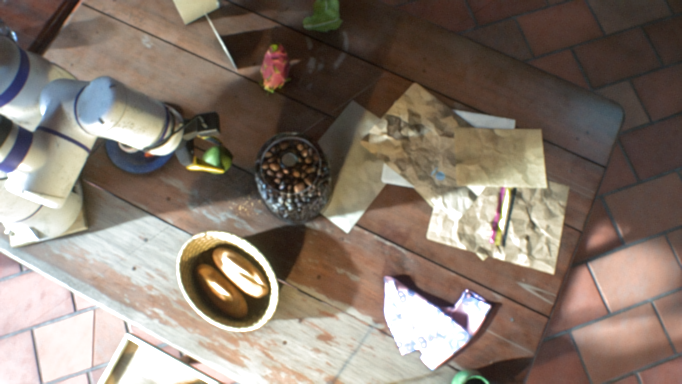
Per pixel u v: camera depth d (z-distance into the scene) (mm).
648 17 2277
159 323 1179
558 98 1325
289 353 1161
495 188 1258
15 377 1881
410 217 1243
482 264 1212
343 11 1394
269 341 1168
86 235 1233
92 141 934
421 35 1374
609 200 2055
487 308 1173
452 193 1253
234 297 1157
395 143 1289
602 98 1325
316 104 1322
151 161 1270
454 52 1360
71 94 883
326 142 1293
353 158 1282
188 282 1161
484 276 1205
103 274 1208
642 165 2093
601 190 2066
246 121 1309
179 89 1333
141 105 868
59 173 881
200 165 1042
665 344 1907
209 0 1356
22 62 970
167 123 923
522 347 1163
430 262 1215
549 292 1195
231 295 1156
